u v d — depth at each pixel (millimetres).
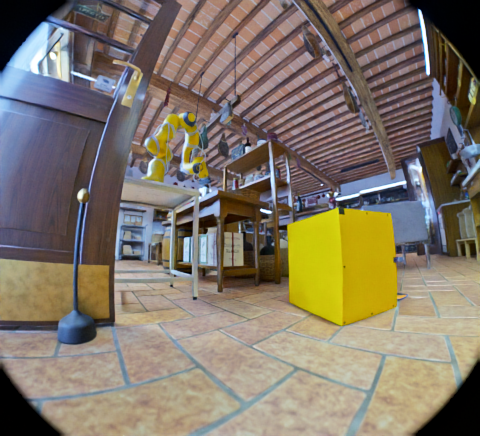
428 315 426
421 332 342
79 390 190
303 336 475
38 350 251
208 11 1514
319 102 3036
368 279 561
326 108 3186
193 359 363
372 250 589
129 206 5141
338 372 280
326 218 637
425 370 205
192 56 2109
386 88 2398
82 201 435
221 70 2450
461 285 611
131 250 5208
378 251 596
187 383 272
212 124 1835
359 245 576
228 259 1281
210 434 161
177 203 1264
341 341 407
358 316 525
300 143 4415
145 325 539
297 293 797
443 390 142
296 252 835
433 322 370
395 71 1959
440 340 274
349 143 4200
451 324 321
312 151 4753
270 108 3242
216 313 719
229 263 1281
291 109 3241
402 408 148
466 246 1449
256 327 565
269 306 814
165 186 926
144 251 5013
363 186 6441
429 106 2441
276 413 199
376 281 570
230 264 1285
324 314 598
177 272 1160
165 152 1149
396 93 2380
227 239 1303
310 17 1336
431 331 328
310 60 2183
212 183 7385
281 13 1519
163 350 388
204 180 1533
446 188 2426
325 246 635
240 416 196
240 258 1348
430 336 307
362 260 568
